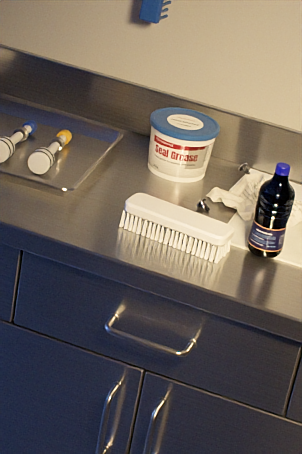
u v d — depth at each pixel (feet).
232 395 7.031
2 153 7.599
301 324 6.638
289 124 8.097
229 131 8.177
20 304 7.272
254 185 7.798
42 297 7.203
